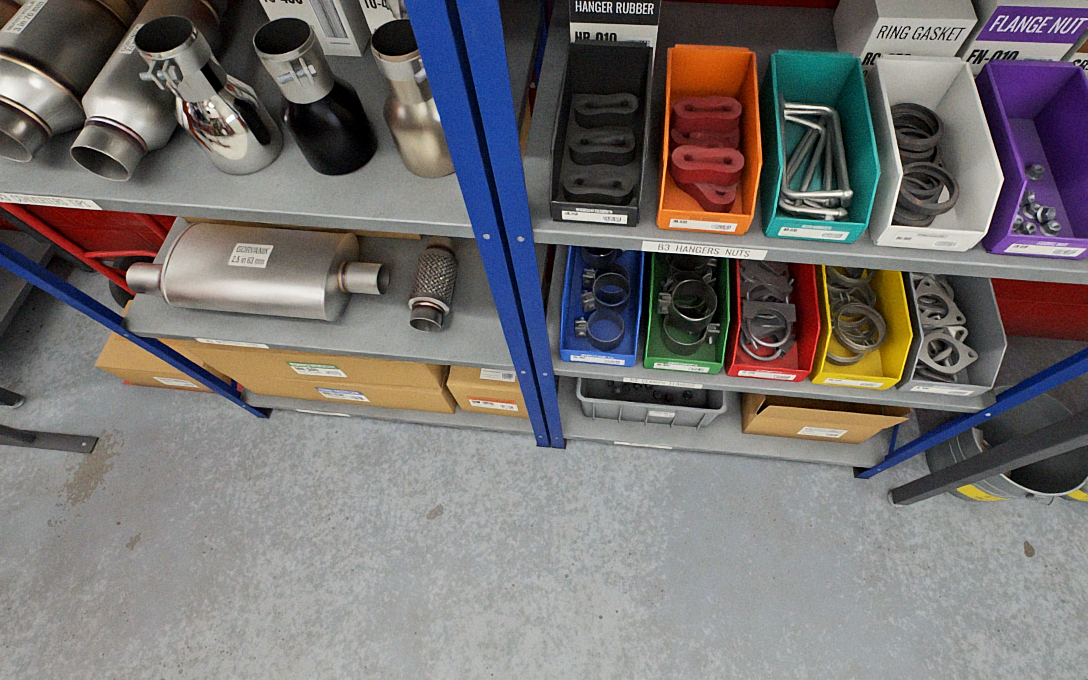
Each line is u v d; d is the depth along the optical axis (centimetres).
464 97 53.8
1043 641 139.6
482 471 162.0
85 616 147.6
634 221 70.6
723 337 106.3
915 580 146.3
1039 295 156.3
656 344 114.5
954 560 148.2
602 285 115.3
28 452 167.9
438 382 140.6
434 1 45.4
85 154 73.9
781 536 151.9
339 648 142.6
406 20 64.8
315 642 143.4
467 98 53.9
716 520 154.3
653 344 114.6
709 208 71.3
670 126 76.8
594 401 140.0
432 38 48.5
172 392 175.4
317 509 158.3
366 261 126.0
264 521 157.1
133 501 160.6
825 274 118.1
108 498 161.2
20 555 154.9
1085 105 69.5
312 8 81.7
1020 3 69.9
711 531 153.0
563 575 149.0
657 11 75.3
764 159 73.3
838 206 72.3
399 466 163.2
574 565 150.1
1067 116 72.2
